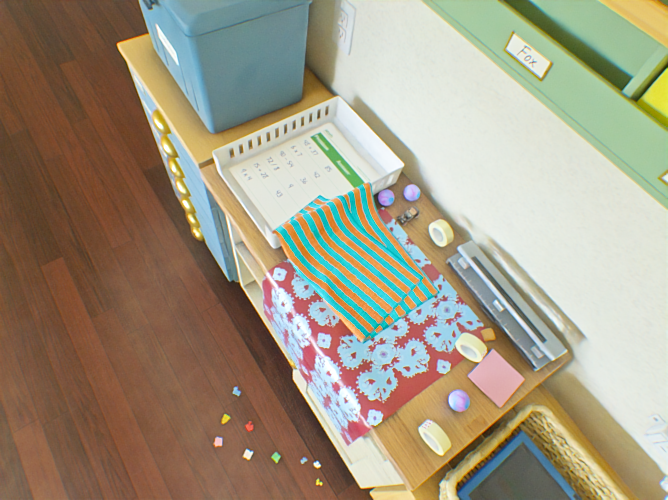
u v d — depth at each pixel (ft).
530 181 2.545
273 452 4.685
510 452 2.870
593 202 2.266
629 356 2.531
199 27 2.696
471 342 2.653
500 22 2.005
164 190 6.193
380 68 3.220
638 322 2.374
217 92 3.192
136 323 5.239
